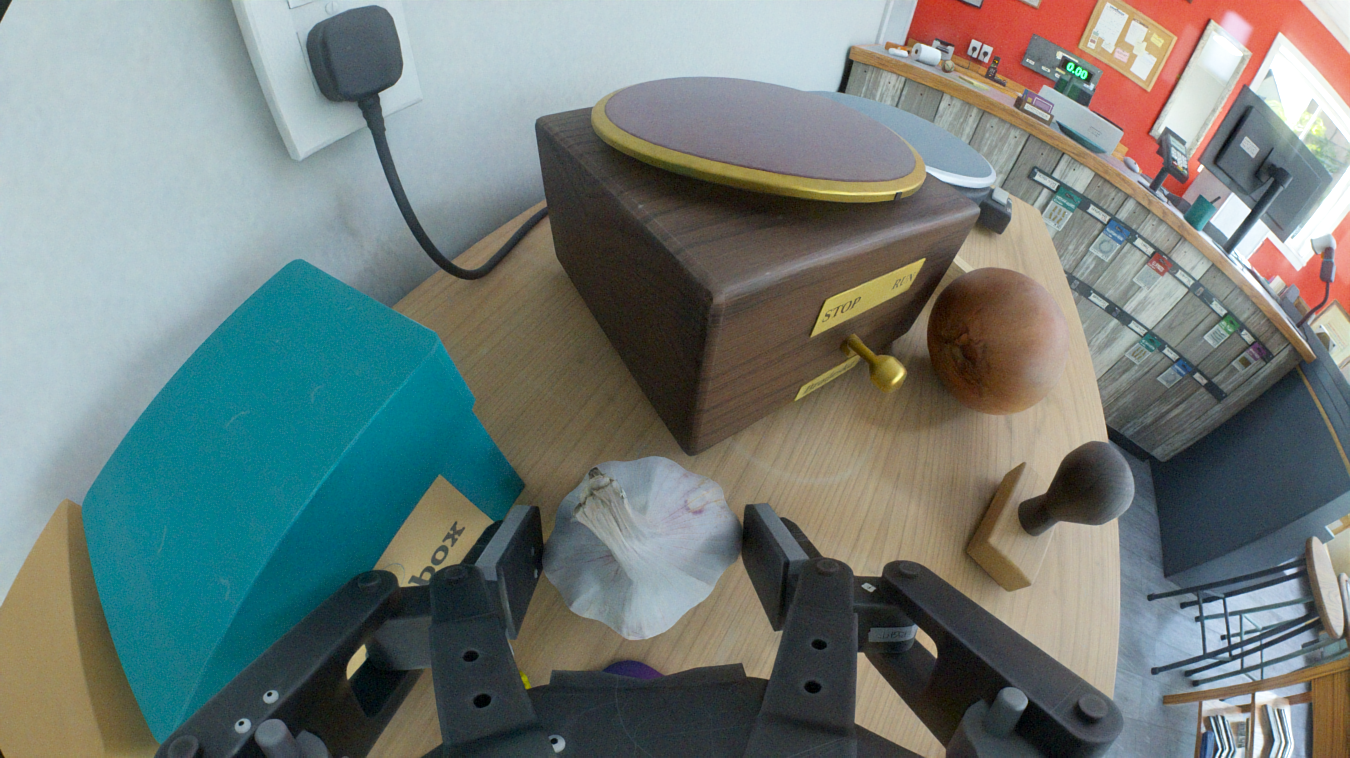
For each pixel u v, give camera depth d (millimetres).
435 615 57
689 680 53
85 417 53
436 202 213
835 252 103
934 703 57
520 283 215
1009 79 1864
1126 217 761
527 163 265
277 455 58
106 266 53
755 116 131
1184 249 685
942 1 1733
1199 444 967
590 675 52
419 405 79
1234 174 506
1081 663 113
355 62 91
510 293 210
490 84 198
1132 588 895
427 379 79
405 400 74
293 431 61
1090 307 1003
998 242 323
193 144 71
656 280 108
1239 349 686
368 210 172
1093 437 191
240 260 115
